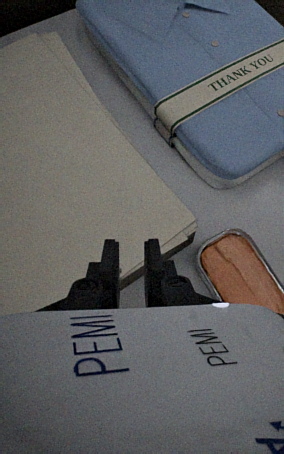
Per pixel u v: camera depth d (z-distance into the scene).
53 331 0.090
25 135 0.355
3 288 0.283
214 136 0.381
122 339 0.088
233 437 0.059
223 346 0.089
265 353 0.087
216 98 0.399
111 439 0.056
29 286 0.288
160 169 0.405
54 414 0.061
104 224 0.324
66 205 0.327
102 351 0.081
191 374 0.076
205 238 0.375
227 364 0.081
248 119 0.398
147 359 0.080
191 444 0.057
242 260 0.344
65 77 0.397
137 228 0.327
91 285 0.134
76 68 0.407
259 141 0.389
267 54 0.443
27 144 0.350
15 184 0.329
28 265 0.296
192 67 0.415
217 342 0.090
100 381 0.071
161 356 0.082
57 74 0.398
